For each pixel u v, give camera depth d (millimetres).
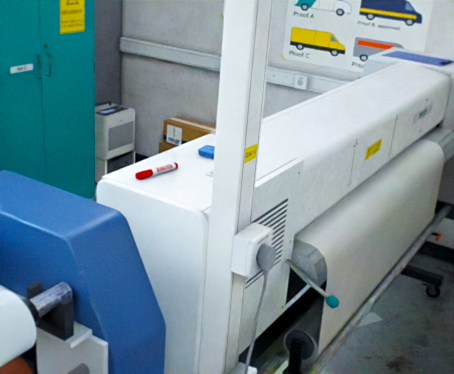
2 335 1054
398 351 3162
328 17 4034
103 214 1309
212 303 1330
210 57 4539
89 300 1219
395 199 2492
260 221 1665
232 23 1114
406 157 2820
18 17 3509
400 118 2588
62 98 3953
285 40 4237
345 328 2300
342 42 4033
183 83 4779
